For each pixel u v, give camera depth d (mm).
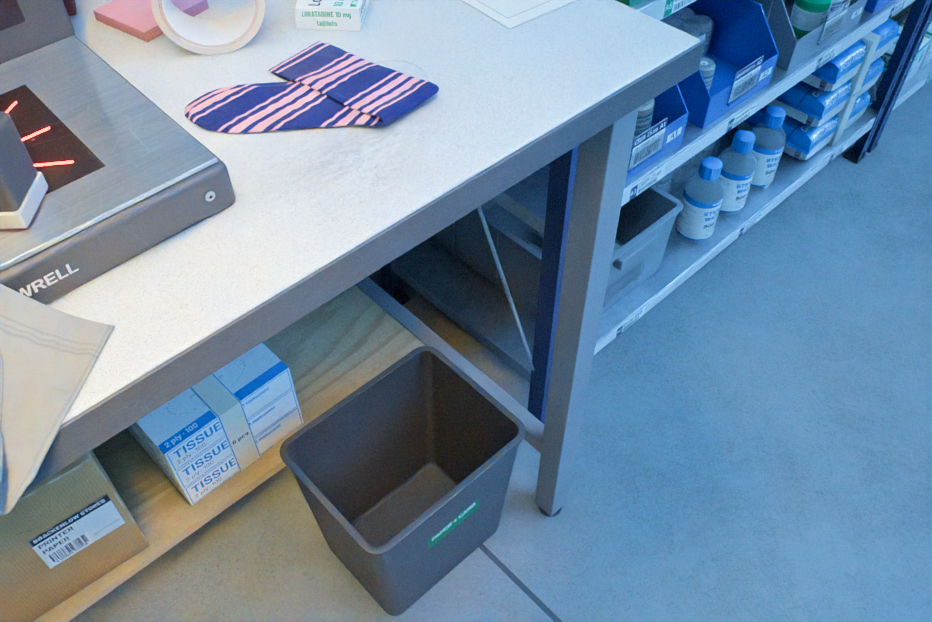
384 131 632
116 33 739
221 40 710
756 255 1820
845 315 1698
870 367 1605
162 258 539
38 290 498
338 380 1334
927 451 1473
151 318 504
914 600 1286
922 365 1607
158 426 1103
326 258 538
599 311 1018
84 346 486
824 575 1317
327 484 1269
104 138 560
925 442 1486
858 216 1907
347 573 1328
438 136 627
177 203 536
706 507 1403
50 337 485
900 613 1272
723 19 1390
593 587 1309
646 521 1387
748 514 1393
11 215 487
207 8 767
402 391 1280
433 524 1118
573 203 890
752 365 1611
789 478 1439
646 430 1511
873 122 1943
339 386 1326
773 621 1268
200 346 492
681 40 722
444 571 1299
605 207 867
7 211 486
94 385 469
